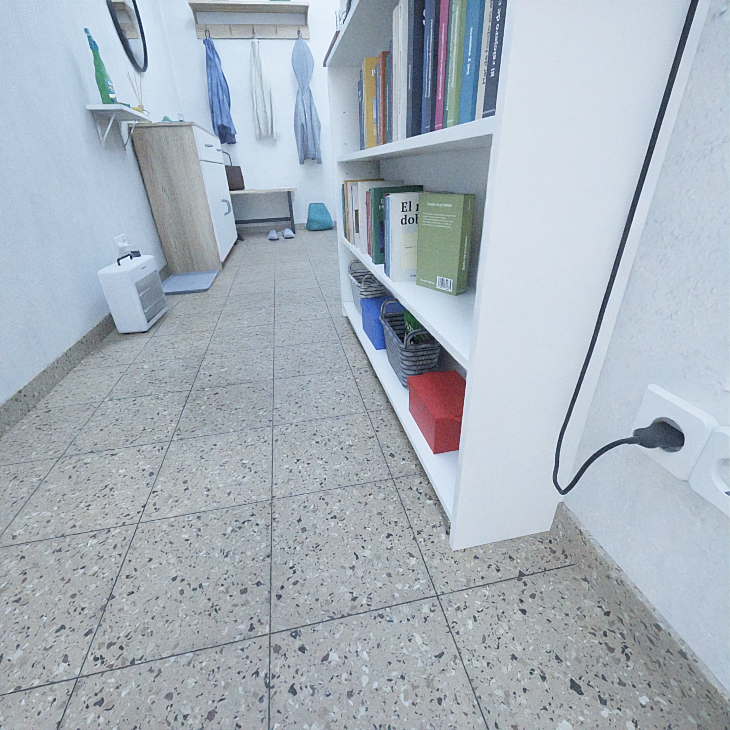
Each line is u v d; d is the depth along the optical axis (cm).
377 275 96.9
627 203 40.8
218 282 229.0
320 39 348.4
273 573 61.1
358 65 125.3
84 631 54.4
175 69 338.6
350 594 57.5
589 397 53.0
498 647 50.4
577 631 51.7
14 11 125.6
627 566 51.0
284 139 378.6
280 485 78.2
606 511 53.5
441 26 49.4
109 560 64.4
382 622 53.8
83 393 115.8
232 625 54.3
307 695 46.7
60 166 140.9
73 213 145.6
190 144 220.5
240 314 174.9
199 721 44.9
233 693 47.2
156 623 55.0
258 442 91.0
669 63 35.2
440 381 82.4
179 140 218.6
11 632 54.7
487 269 41.2
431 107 54.2
